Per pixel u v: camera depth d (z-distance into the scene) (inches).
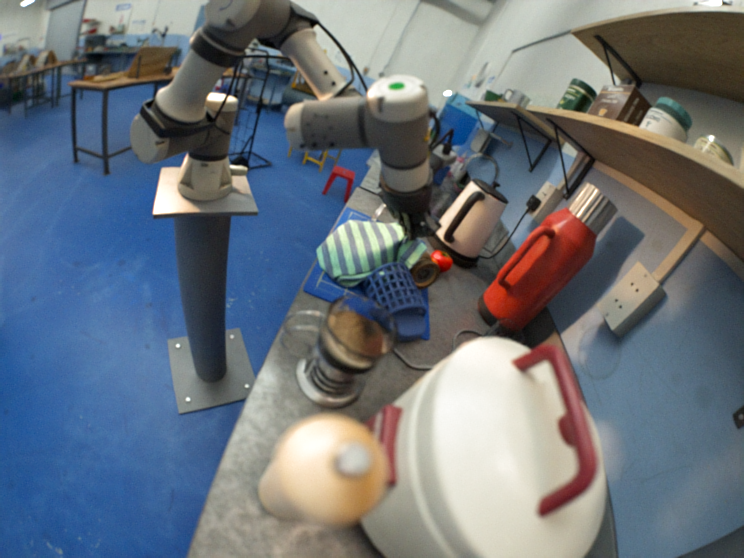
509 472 5.14
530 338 23.58
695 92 7.87
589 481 3.78
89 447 21.90
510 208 37.15
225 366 40.36
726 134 5.95
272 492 5.99
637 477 8.68
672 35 5.39
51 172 48.19
